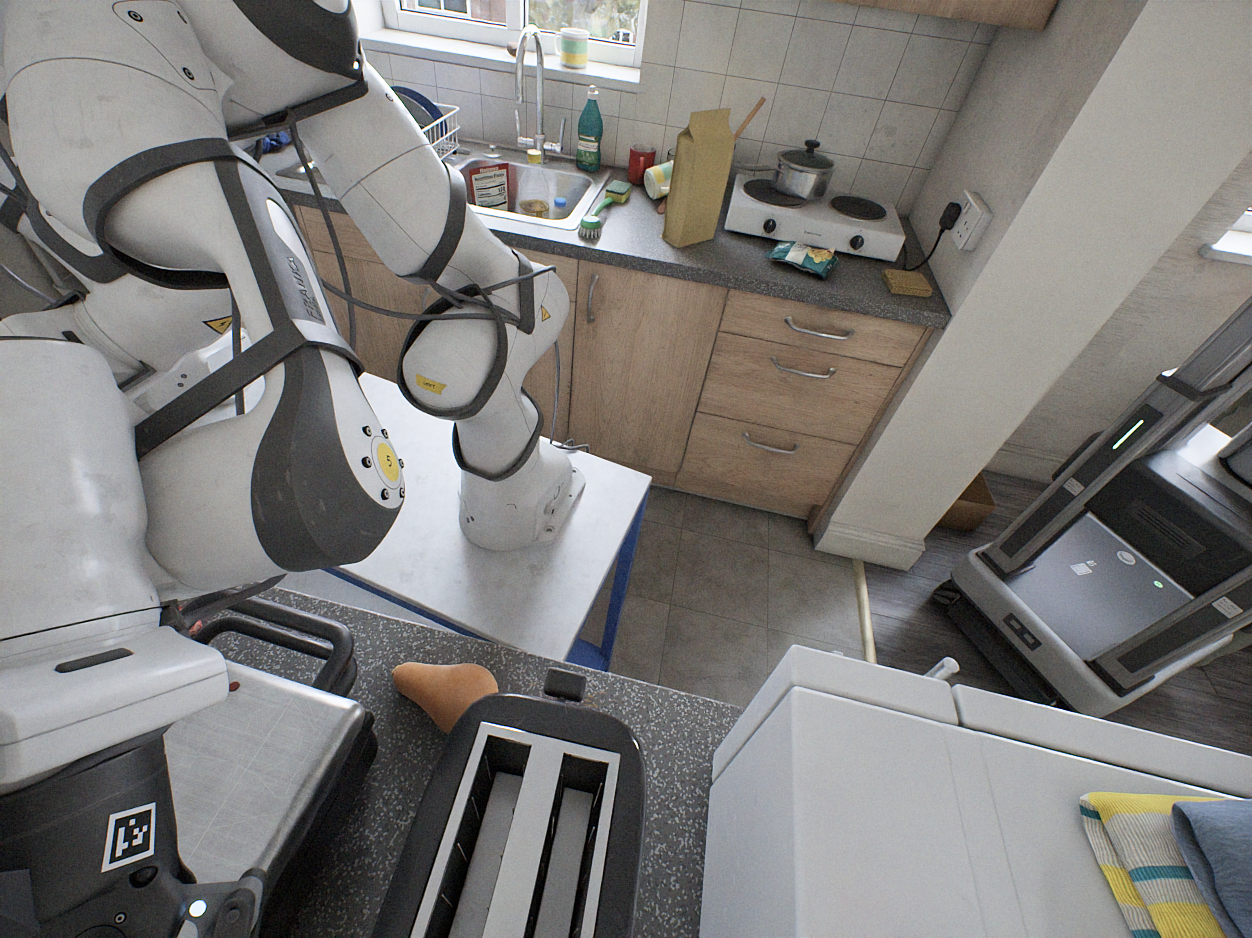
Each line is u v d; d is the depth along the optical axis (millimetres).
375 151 513
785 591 1798
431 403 567
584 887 379
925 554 1960
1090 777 345
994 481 2262
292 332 302
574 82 1677
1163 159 1016
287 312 307
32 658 205
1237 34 889
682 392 1674
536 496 801
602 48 1753
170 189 311
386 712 577
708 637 1660
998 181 1229
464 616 757
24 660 203
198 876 392
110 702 187
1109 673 1384
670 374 1638
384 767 542
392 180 524
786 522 2004
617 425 1822
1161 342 1828
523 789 373
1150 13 894
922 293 1351
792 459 1759
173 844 239
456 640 639
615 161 1805
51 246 477
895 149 1616
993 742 355
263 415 292
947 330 1319
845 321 1410
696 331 1522
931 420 1495
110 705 187
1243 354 1068
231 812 419
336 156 513
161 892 226
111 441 249
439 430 1006
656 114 1688
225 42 403
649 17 1531
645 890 493
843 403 1577
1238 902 279
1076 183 1069
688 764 569
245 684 485
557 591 797
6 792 203
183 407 295
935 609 1803
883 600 1809
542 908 385
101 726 183
